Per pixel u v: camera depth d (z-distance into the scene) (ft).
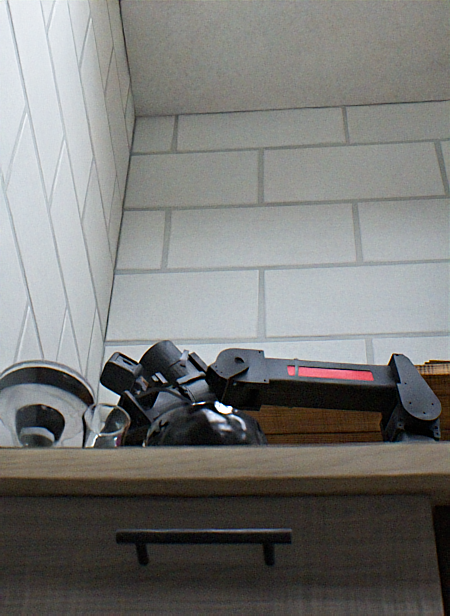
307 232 8.261
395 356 5.470
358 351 7.278
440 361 6.048
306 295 7.746
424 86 9.262
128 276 8.138
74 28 7.282
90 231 7.386
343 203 8.468
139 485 3.608
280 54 9.256
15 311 5.422
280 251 8.137
